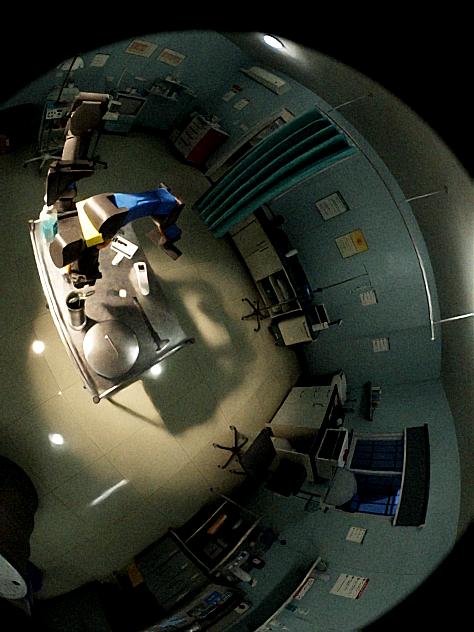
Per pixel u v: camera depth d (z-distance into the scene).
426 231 0.720
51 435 0.968
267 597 0.537
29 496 0.621
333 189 1.462
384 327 1.841
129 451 1.309
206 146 1.939
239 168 1.200
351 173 1.136
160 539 1.214
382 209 1.134
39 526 0.635
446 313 0.854
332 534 0.878
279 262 2.121
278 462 1.899
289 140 0.757
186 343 0.740
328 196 1.570
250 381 2.297
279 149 0.874
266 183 1.151
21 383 0.895
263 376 2.476
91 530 0.903
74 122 0.088
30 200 0.892
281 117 1.752
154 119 1.592
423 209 0.554
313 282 2.419
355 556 0.515
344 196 1.418
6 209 0.731
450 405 0.795
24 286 0.954
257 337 2.518
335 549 0.710
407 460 0.927
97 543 0.878
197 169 2.488
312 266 2.309
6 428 0.747
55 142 0.775
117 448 1.257
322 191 1.586
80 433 1.110
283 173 1.015
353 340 2.309
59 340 1.123
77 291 0.399
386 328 1.820
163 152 2.046
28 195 0.864
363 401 2.181
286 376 2.874
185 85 0.838
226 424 1.959
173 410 1.616
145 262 0.723
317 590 0.402
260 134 2.578
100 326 0.463
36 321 1.017
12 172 0.629
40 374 1.000
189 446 1.646
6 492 0.429
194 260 2.038
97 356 0.446
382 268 1.545
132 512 1.173
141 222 1.670
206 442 1.767
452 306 0.679
